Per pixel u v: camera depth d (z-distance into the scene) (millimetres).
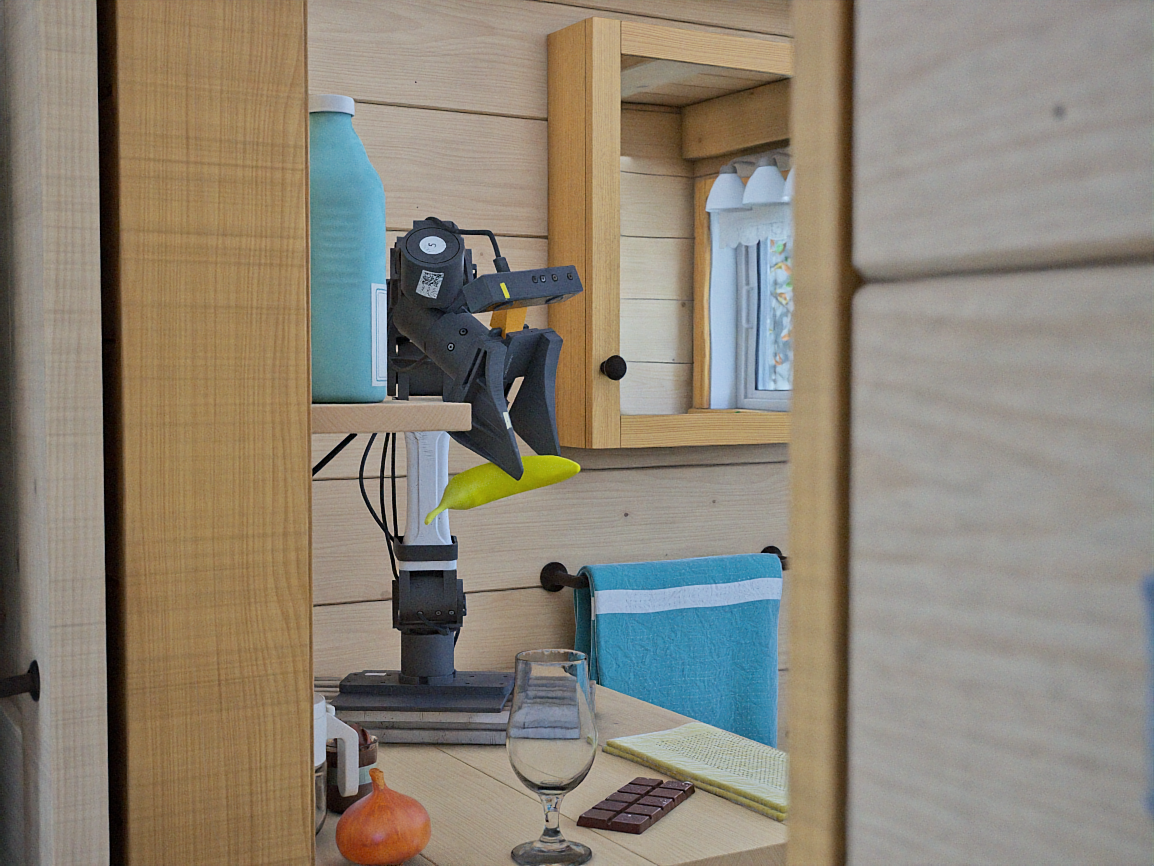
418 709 1640
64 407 935
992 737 312
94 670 951
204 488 998
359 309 1167
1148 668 277
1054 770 298
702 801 1438
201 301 992
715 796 1455
